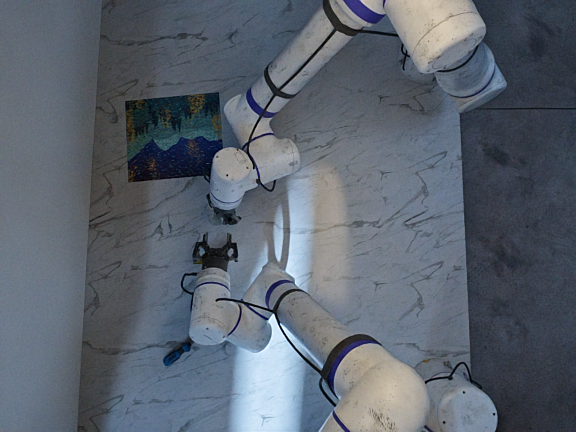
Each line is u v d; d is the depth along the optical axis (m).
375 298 1.469
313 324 0.941
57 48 1.331
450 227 1.491
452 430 1.144
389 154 1.526
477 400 1.152
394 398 0.689
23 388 1.168
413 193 1.508
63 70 1.364
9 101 1.115
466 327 1.450
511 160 2.350
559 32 2.429
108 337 1.476
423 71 0.820
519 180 2.336
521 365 2.224
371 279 1.477
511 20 2.445
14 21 1.133
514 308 2.258
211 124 1.554
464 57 0.908
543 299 2.260
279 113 1.554
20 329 1.156
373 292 1.471
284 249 1.496
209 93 1.568
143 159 1.545
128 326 1.479
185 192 1.529
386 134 1.535
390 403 0.687
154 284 1.493
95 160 1.551
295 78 1.039
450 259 1.478
